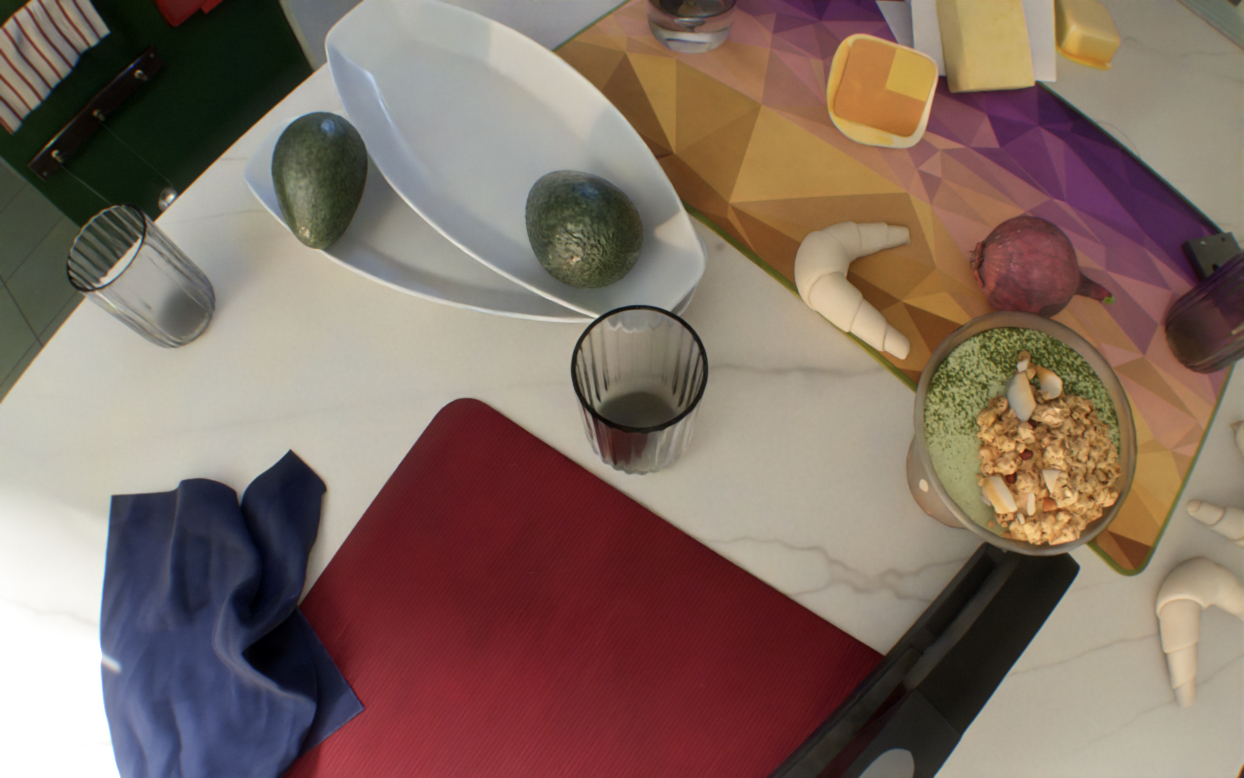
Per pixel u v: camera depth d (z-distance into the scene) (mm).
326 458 414
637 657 375
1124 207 485
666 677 371
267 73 1443
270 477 401
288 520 386
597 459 416
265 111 1512
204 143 1412
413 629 378
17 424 418
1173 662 357
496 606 384
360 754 353
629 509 403
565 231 372
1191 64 561
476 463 412
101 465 409
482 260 421
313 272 459
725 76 517
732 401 429
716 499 408
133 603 377
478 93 468
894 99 467
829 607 387
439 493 405
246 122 1483
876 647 379
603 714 364
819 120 503
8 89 881
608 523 400
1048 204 483
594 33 533
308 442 418
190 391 429
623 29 535
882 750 290
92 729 349
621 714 364
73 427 419
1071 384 326
